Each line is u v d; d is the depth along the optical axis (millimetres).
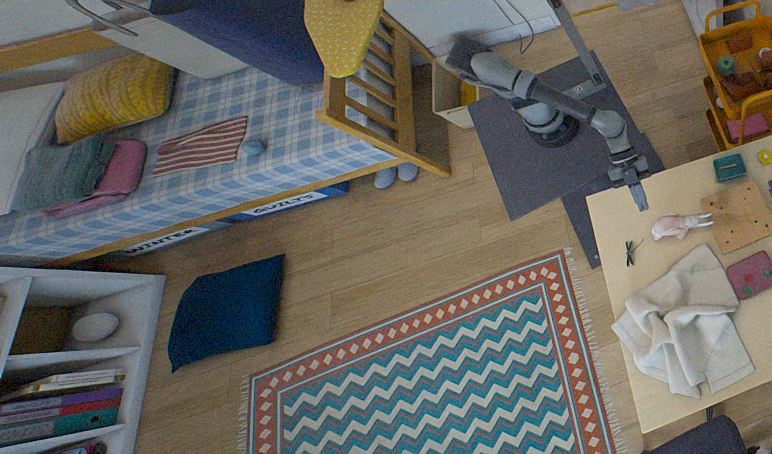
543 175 1166
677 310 931
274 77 1648
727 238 1045
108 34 1447
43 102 1600
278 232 1956
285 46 1526
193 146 1602
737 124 1645
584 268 1877
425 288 1847
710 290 1008
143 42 1508
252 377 1700
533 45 2399
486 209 1995
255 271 1773
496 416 1637
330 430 1622
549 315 1788
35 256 1548
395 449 1594
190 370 1719
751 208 1077
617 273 1031
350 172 1761
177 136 1625
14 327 1434
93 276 1657
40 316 1696
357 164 1720
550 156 1190
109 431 1585
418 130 2175
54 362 1547
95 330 1693
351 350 1739
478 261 1894
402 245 1926
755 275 1023
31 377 1596
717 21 1772
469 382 1686
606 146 1202
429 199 2018
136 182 1529
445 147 2133
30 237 1467
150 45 1526
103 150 1487
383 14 1954
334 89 1500
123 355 1711
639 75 2307
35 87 1616
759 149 1168
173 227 1682
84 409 1547
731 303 994
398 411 1646
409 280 1861
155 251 1923
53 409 1479
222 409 1660
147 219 1568
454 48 689
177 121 1652
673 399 918
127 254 1864
